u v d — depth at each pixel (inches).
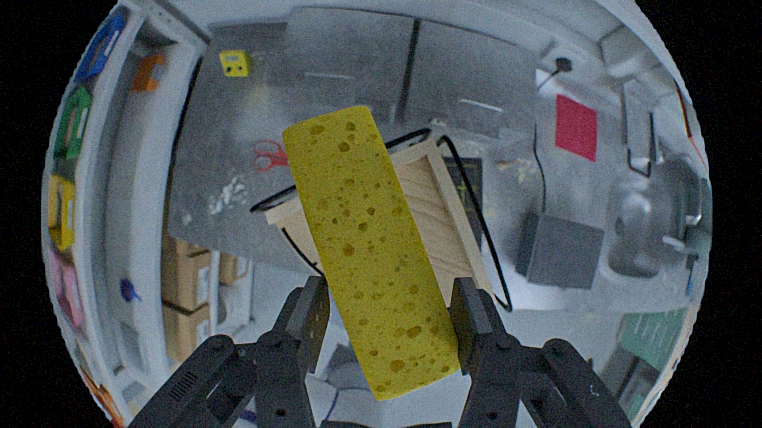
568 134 25.82
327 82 19.36
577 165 26.04
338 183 4.40
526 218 25.61
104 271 27.08
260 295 63.81
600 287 26.73
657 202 28.66
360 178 4.44
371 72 19.26
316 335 4.04
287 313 4.03
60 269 14.97
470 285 4.37
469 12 16.95
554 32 15.67
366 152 4.52
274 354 3.01
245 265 57.22
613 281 26.60
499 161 26.25
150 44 26.40
